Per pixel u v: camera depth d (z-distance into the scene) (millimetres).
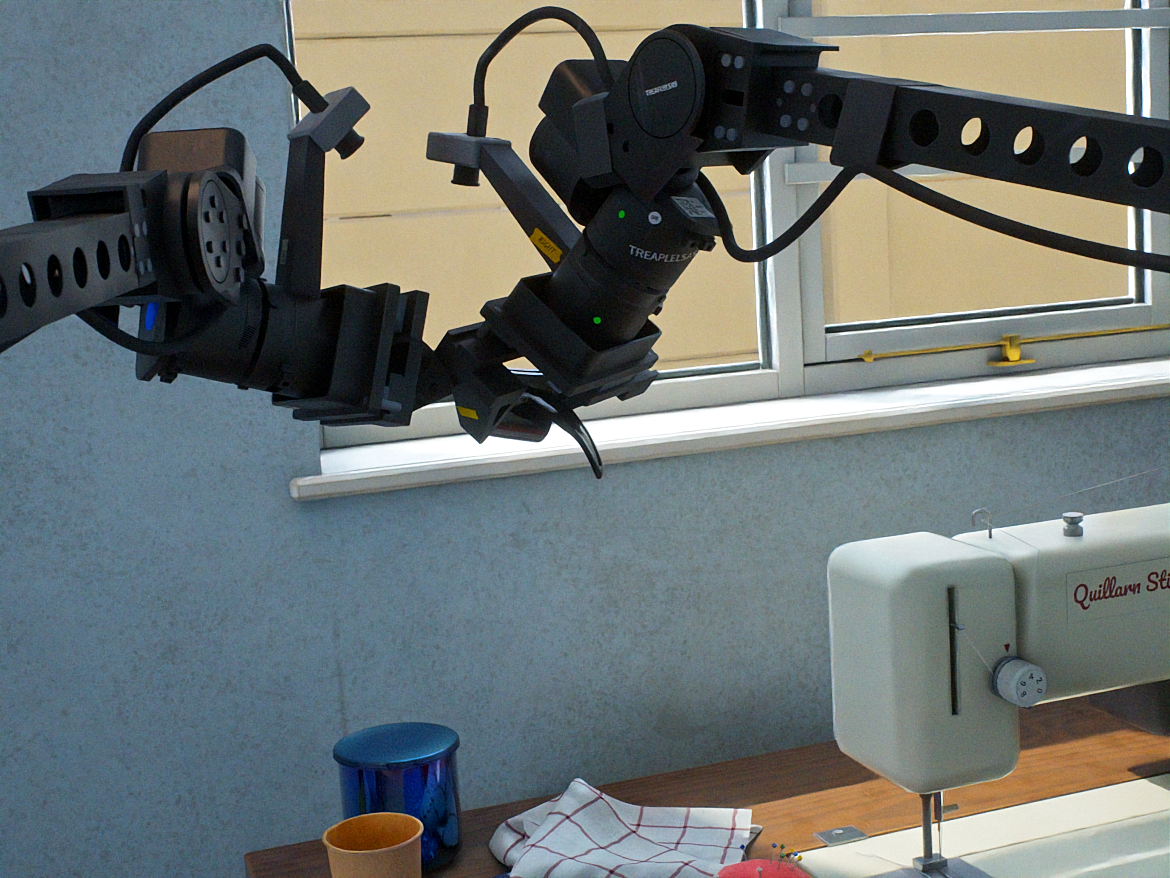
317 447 1169
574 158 866
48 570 1115
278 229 1141
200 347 810
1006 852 1042
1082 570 952
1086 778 1160
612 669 1271
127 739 1148
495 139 919
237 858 1186
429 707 1223
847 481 1323
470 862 1081
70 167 1088
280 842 1195
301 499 1153
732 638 1304
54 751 1131
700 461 1275
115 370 1114
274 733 1184
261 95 1126
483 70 915
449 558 1214
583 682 1264
